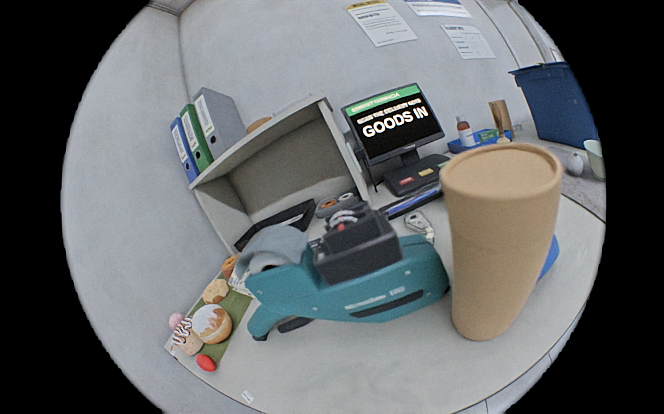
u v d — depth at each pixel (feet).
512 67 1.130
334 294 0.444
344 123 2.005
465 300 0.266
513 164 0.189
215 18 1.280
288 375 0.399
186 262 1.377
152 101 1.146
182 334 0.517
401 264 0.414
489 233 0.171
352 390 0.294
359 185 1.489
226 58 1.692
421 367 0.288
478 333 0.243
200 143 1.439
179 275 1.214
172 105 1.555
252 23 1.443
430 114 1.506
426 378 0.243
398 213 1.145
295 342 0.563
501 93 1.448
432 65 1.563
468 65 1.426
